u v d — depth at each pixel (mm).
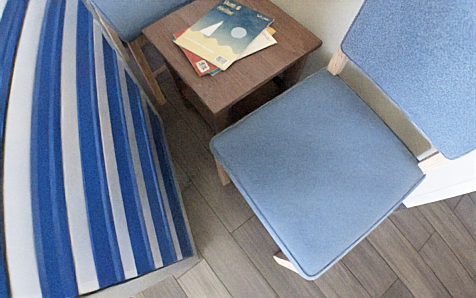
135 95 824
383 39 489
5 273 164
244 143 630
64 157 308
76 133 343
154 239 545
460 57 365
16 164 210
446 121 454
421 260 932
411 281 906
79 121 381
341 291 915
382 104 734
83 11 514
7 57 224
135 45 854
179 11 787
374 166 592
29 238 195
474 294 851
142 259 458
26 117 238
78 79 415
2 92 210
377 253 957
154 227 596
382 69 532
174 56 716
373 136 619
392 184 575
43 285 202
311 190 580
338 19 670
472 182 580
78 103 393
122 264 374
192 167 1118
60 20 377
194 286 946
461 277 887
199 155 1137
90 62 486
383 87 561
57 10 377
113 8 837
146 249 495
